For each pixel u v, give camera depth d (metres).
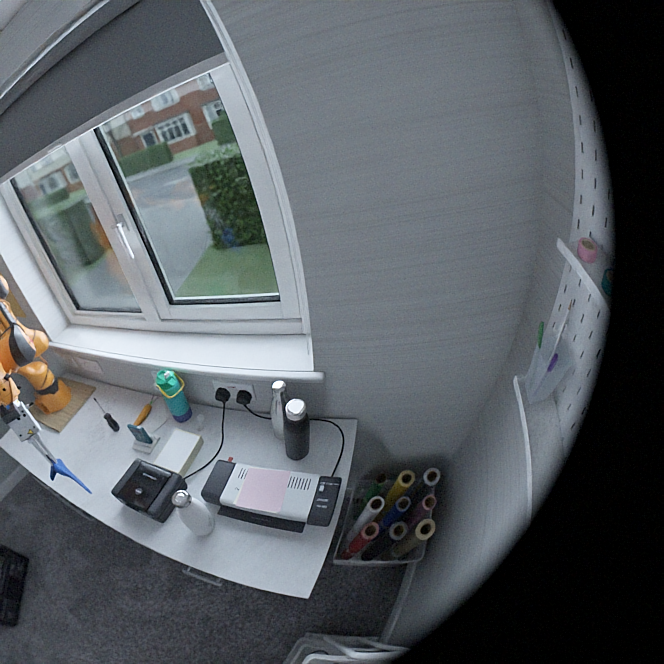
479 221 0.275
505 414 0.191
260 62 0.435
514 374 0.202
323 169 0.460
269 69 0.433
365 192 0.425
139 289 1.133
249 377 0.774
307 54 0.379
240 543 0.470
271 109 0.468
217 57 0.516
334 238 0.501
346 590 0.361
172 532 0.579
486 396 0.304
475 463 0.241
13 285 1.421
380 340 0.508
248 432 0.798
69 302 1.518
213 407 0.966
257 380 0.798
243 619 0.465
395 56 0.282
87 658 0.415
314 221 0.514
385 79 0.314
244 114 0.641
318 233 0.519
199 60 0.547
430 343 0.418
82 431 1.108
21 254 1.420
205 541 0.516
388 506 0.490
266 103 0.468
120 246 1.081
